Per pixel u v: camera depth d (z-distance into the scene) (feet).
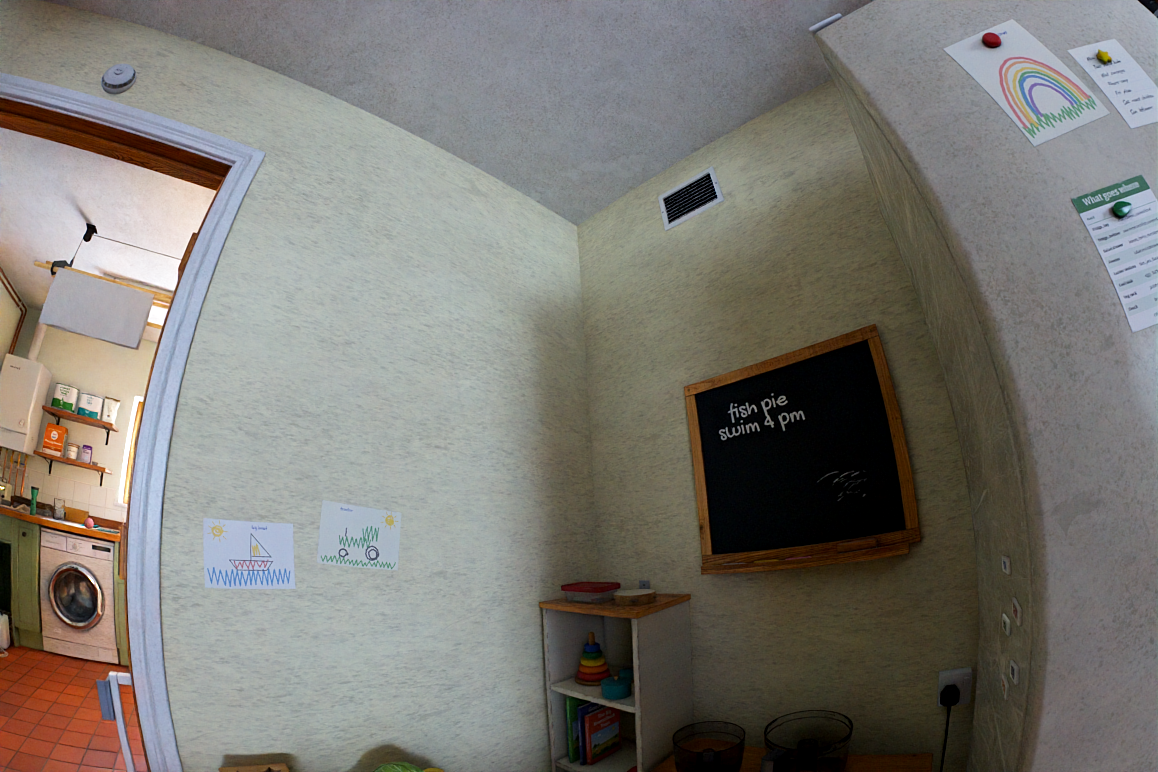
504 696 3.378
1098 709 0.362
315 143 3.430
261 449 2.602
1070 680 0.498
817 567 3.062
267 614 2.268
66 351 6.035
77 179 3.116
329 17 2.752
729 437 3.916
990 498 1.451
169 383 2.132
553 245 5.796
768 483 3.535
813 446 3.306
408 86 3.766
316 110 3.483
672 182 5.125
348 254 3.517
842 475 3.063
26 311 4.963
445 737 2.834
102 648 4.255
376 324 3.586
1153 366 0.482
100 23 1.465
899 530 2.610
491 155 4.908
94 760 1.679
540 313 5.219
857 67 1.422
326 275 3.314
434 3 2.885
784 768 2.003
